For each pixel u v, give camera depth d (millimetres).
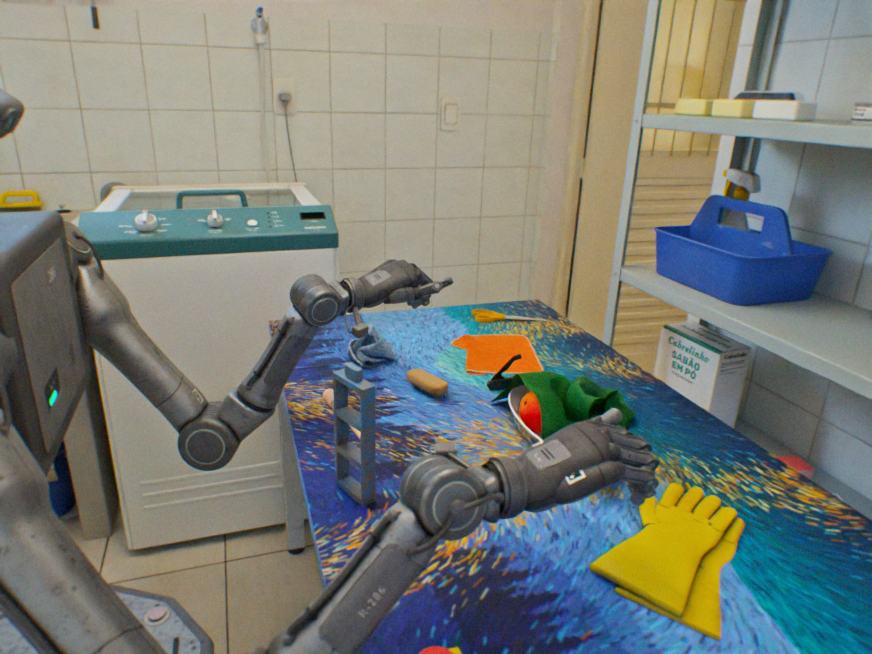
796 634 685
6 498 539
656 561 766
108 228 1475
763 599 731
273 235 1552
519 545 808
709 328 1657
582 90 2343
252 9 1993
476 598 722
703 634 681
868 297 1250
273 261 1573
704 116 1243
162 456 1664
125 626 562
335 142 2215
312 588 1657
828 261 1327
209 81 2026
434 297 2548
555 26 2289
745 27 1478
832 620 705
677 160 2528
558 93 2354
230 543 1813
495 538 820
